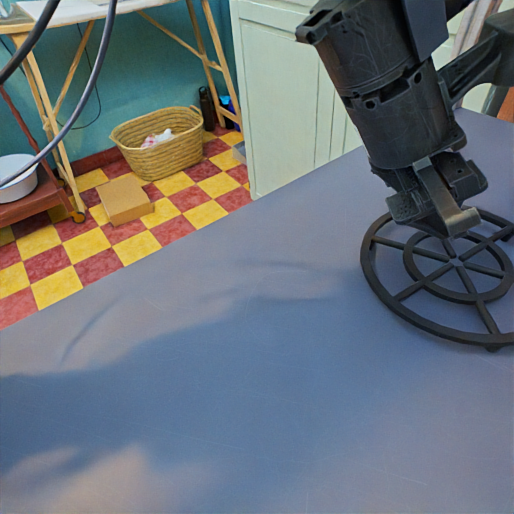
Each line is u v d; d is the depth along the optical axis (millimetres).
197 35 2094
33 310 1534
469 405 267
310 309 338
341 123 1128
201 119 2153
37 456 265
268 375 296
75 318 352
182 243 416
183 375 301
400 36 186
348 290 350
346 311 333
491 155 494
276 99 1349
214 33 1935
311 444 257
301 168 1423
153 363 311
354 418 267
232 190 2043
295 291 354
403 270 363
